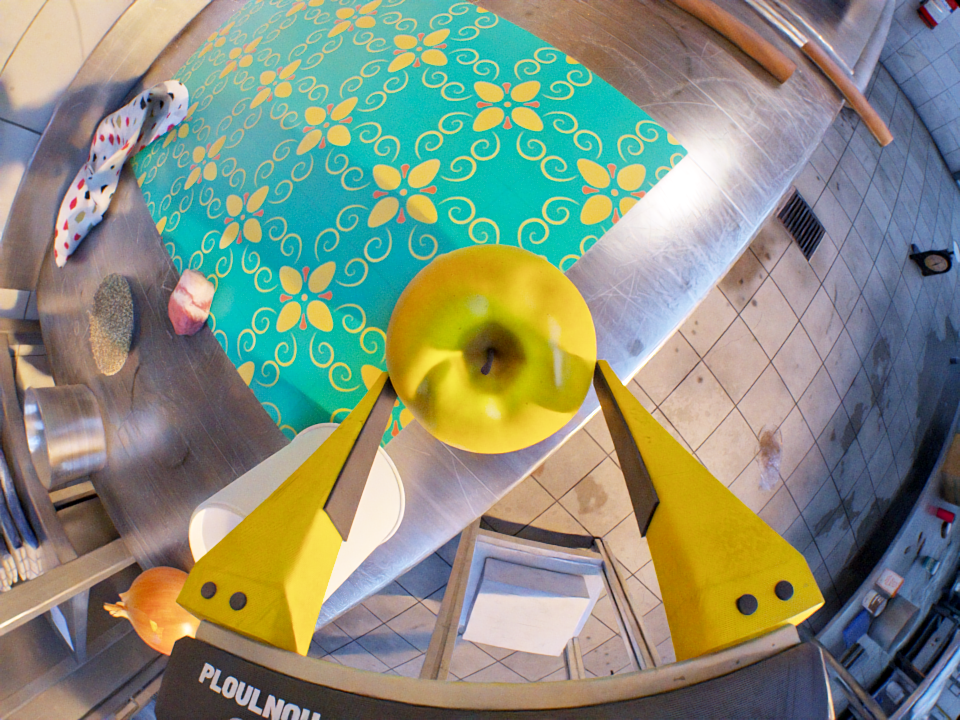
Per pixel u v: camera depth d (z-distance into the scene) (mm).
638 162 166
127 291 201
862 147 770
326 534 76
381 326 183
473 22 171
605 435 955
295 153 186
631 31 161
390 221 181
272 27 186
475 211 176
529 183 173
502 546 855
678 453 80
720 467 920
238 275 192
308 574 65
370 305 183
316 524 73
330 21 181
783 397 888
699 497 66
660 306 169
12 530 126
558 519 976
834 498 862
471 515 183
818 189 832
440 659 428
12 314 223
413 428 184
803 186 841
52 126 138
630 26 161
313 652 1097
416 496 185
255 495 107
